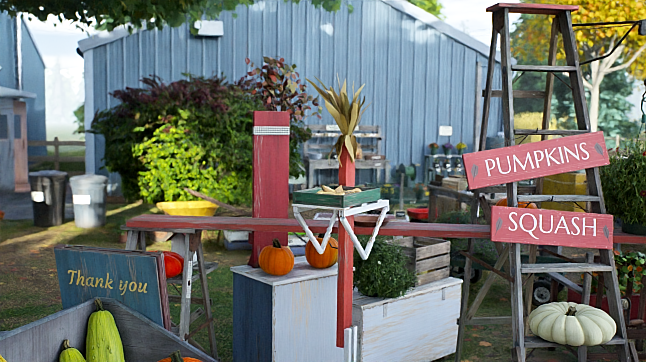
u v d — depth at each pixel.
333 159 13.426
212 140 9.162
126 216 11.088
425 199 10.578
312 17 13.433
